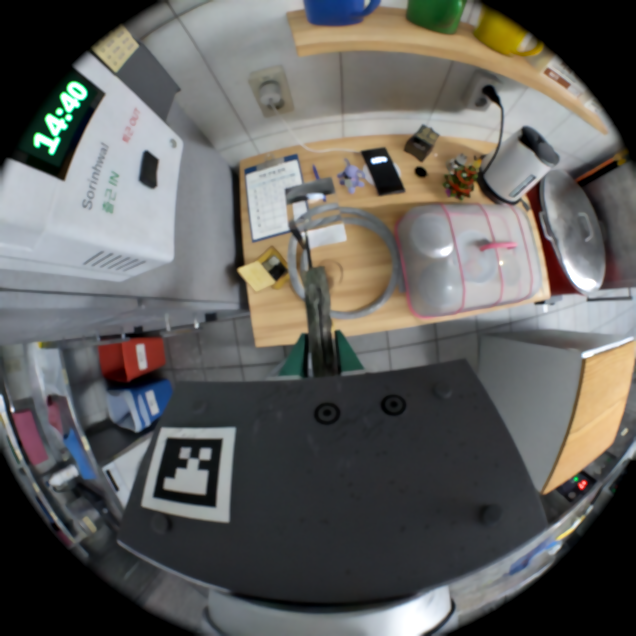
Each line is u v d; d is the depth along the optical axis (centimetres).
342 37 11.7
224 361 131.6
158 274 27.9
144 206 14.5
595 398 35.7
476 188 46.7
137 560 39.1
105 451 71.9
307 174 51.5
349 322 50.5
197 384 7.7
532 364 67.9
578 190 40.7
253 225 52.5
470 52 10.1
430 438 5.1
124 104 8.7
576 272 42.9
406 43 11.2
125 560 34.1
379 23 11.2
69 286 12.9
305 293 14.7
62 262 9.8
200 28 11.8
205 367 133.2
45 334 24.8
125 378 101.1
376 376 7.4
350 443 5.4
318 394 7.0
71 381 83.5
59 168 5.2
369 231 50.0
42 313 10.7
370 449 5.2
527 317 111.0
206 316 49.9
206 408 6.7
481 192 46.6
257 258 47.9
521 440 64.2
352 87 32.9
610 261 40.3
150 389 113.8
